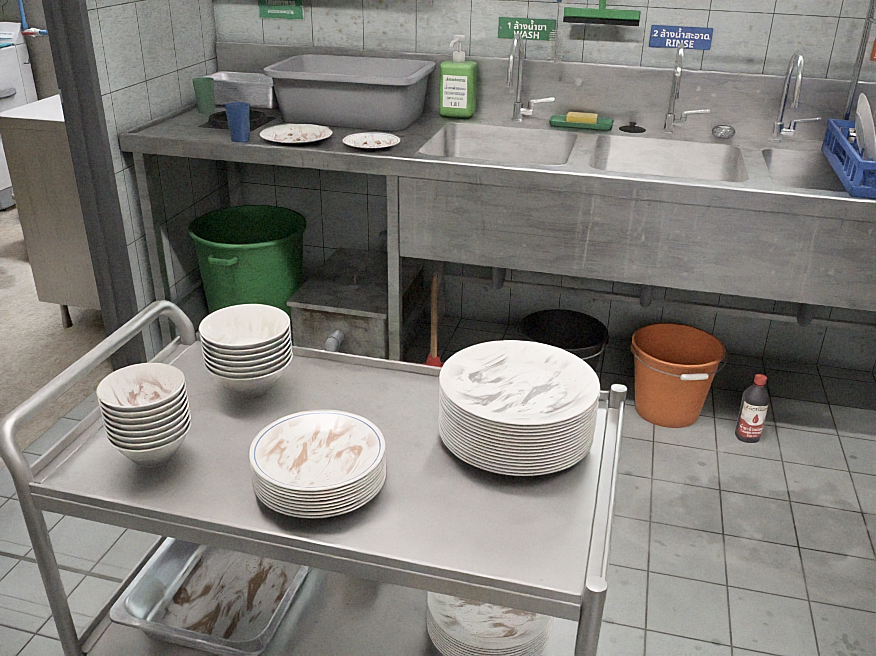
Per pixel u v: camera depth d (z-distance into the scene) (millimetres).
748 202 2186
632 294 3148
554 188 2304
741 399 2864
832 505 2359
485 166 2326
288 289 2965
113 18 2497
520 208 2360
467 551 1001
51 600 1175
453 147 2858
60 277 3090
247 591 1378
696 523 2283
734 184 2252
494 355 1245
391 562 970
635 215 2284
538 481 1125
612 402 1294
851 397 2887
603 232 2330
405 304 2966
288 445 1107
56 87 4517
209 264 2862
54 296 3140
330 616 1334
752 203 2184
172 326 2943
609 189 2265
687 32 2679
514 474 1106
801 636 1929
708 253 2280
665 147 2684
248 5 3013
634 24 2650
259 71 3088
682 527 2269
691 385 2593
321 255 3418
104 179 2583
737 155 2608
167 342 2956
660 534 2240
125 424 1070
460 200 2395
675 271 2328
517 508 1074
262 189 3347
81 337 3187
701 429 2696
